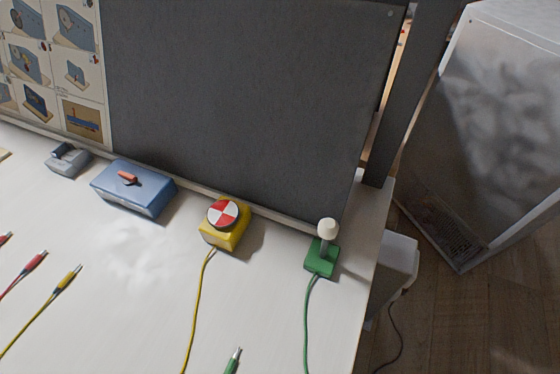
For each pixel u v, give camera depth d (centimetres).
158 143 51.2
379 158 45.8
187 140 48.5
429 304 107.8
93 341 36.6
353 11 33.0
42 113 60.0
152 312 38.7
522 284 111.9
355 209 48.6
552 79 63.8
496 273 114.8
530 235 125.2
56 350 36.0
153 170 52.6
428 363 95.9
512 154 77.6
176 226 47.1
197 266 42.7
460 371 94.3
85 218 48.4
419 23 29.8
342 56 35.1
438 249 118.5
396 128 40.4
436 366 95.3
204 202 50.1
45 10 49.9
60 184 53.3
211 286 40.8
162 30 43.0
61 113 57.8
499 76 73.8
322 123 39.0
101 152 56.1
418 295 109.9
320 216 44.2
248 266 42.6
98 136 56.2
